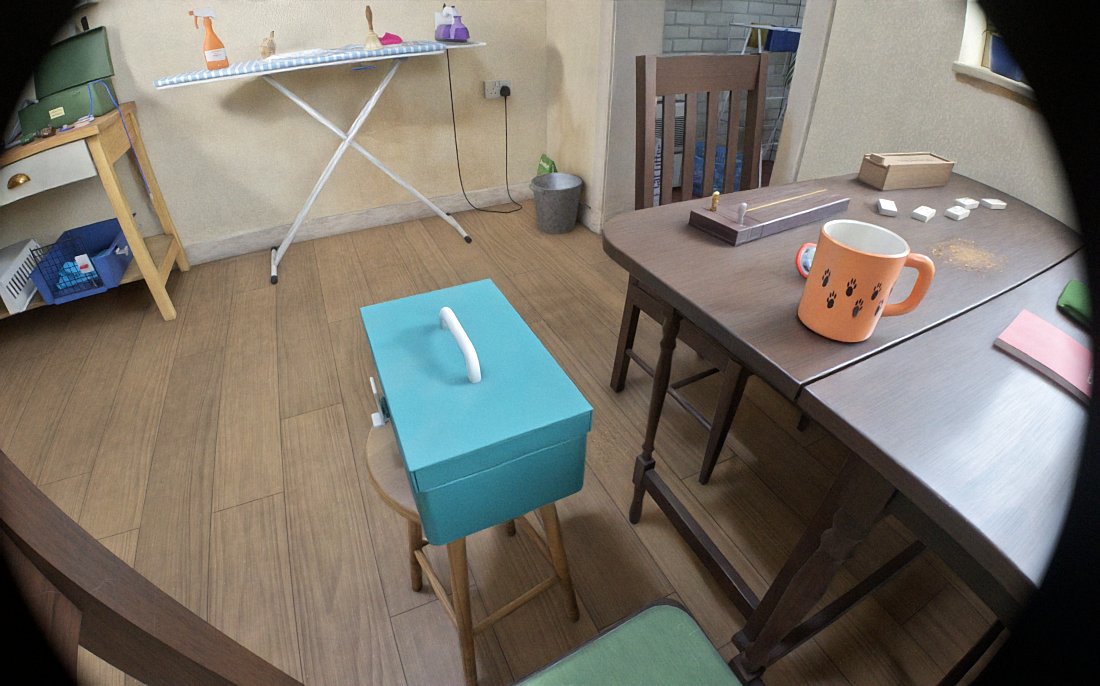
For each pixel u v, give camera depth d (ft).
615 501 3.922
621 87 6.782
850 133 3.817
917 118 3.270
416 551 2.974
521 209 9.054
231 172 7.170
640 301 4.087
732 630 3.062
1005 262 1.959
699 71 3.512
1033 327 1.493
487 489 1.704
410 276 7.047
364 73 7.199
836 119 3.895
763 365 1.463
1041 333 1.463
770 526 3.681
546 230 8.151
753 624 2.541
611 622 3.150
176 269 7.507
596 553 3.562
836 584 3.260
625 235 2.165
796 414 4.647
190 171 6.907
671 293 1.797
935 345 1.473
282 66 5.554
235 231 7.661
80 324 6.271
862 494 1.477
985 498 0.999
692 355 5.429
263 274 7.232
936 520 1.033
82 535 0.602
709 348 3.490
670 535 3.661
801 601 1.861
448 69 7.415
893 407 1.256
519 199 9.405
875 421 1.218
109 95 5.426
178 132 6.558
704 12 8.809
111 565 0.637
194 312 6.413
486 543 3.647
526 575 3.437
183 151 6.721
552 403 1.726
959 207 2.399
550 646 3.036
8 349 5.825
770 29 8.561
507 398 1.751
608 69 6.598
